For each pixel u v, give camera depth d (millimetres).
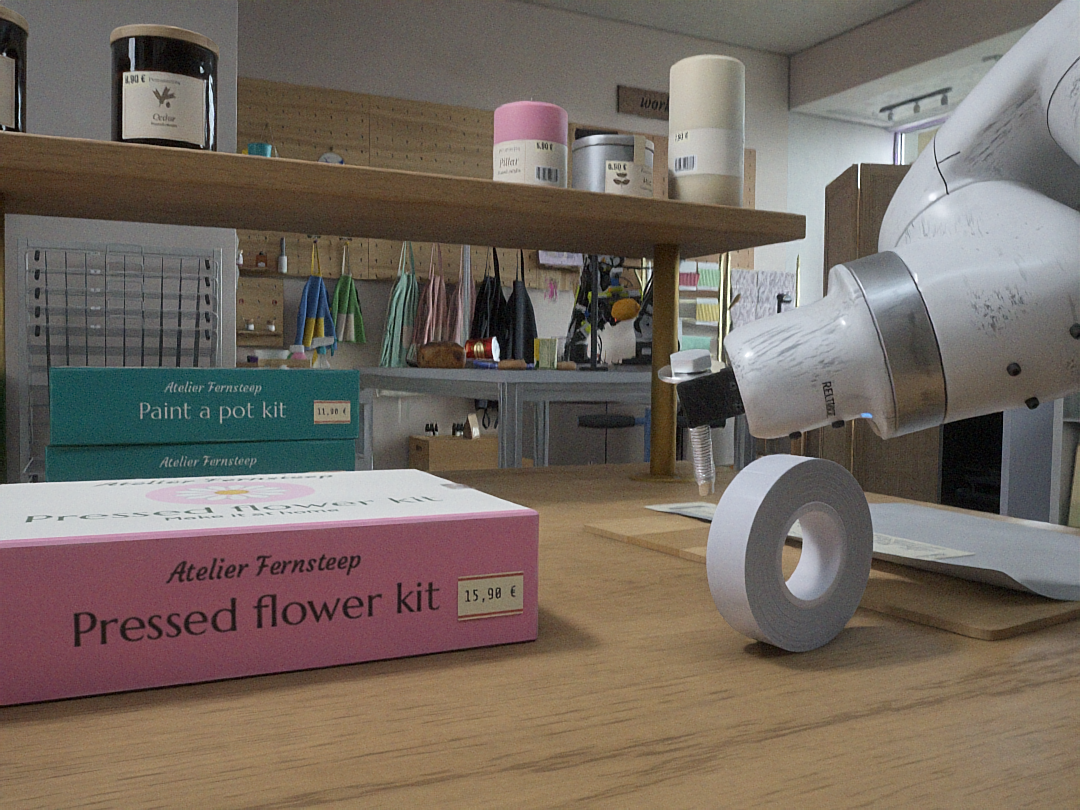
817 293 7928
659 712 278
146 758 239
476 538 335
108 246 2669
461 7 6405
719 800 221
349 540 314
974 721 271
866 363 355
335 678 304
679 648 341
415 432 6406
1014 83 366
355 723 266
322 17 5992
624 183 787
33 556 272
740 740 257
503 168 822
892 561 458
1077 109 337
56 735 252
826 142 7898
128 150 561
